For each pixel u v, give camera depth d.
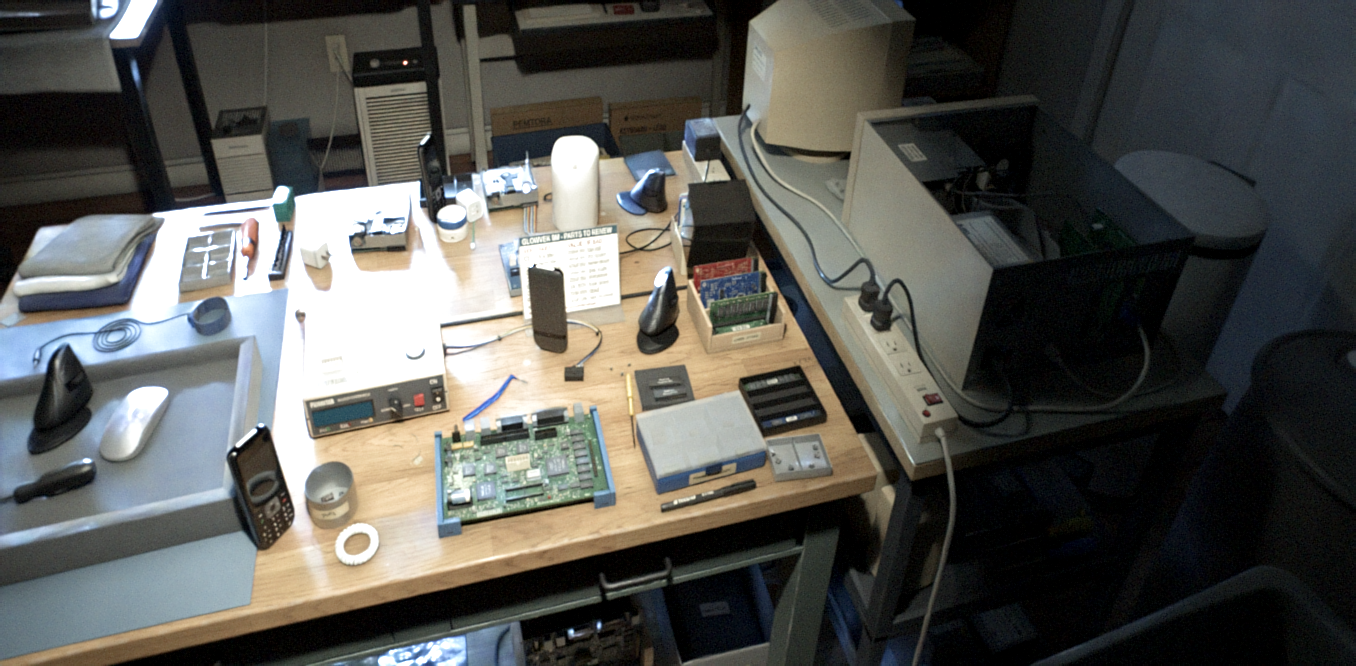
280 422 1.206
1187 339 1.953
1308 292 2.192
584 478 1.129
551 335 1.313
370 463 1.158
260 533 1.029
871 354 1.271
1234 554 1.416
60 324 1.336
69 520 1.026
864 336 1.287
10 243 2.861
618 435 1.215
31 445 1.102
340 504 1.064
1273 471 1.347
